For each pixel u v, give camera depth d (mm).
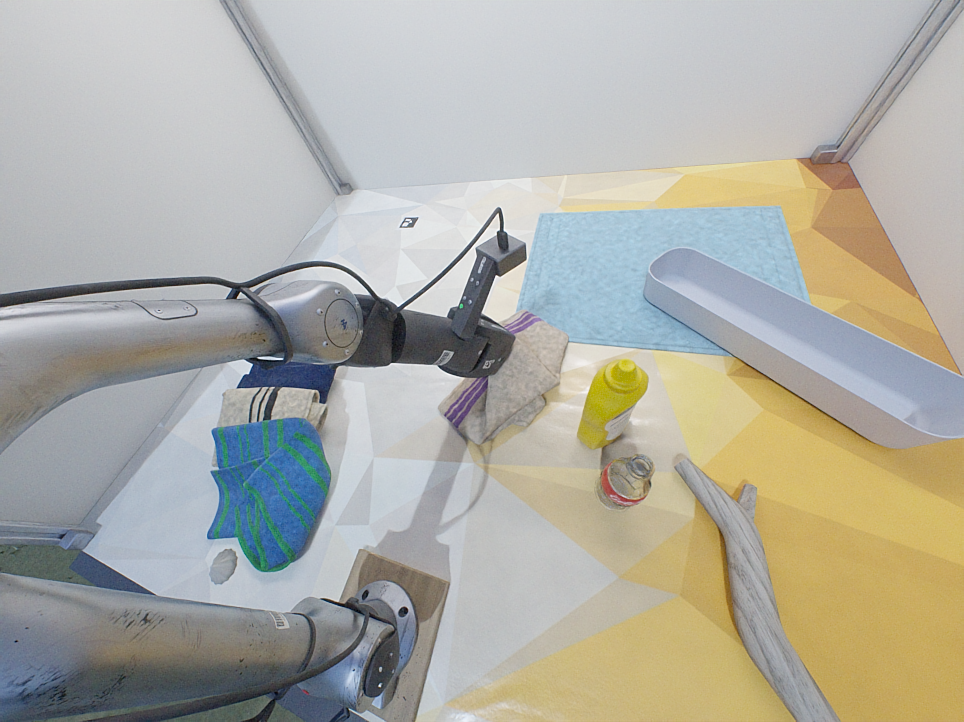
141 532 576
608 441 458
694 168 771
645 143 763
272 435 536
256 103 829
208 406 709
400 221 938
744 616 327
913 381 401
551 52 670
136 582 528
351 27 725
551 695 352
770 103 647
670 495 427
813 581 354
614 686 345
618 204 763
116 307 143
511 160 882
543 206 824
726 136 711
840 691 310
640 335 559
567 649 369
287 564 468
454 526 466
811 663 323
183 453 653
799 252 582
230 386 727
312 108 907
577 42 646
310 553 491
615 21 608
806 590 352
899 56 547
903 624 324
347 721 381
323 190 1064
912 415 409
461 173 954
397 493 510
